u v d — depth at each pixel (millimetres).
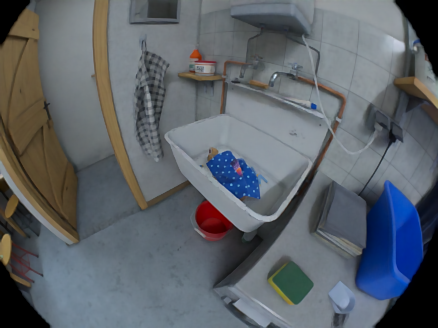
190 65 809
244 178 669
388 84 183
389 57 130
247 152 823
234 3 316
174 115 1009
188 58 837
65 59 762
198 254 952
